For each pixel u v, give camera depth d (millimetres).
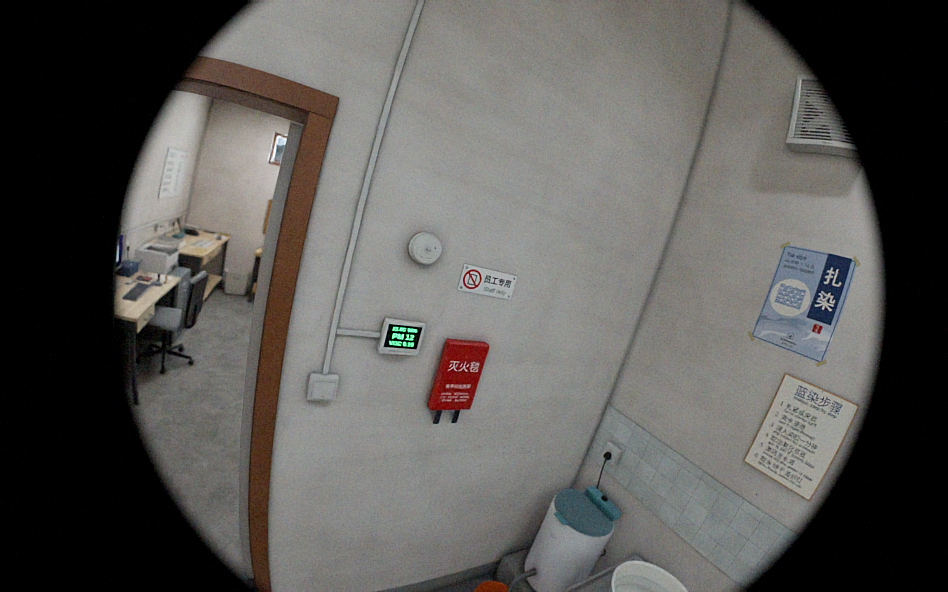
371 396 1165
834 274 1108
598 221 1460
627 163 1449
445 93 996
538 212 1291
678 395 1569
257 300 1078
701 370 1499
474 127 1073
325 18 778
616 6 1191
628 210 1534
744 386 1331
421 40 914
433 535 1525
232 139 4453
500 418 1509
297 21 748
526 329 1433
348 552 1308
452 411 1362
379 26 849
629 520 1641
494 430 1513
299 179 864
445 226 1122
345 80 854
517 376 1486
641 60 1327
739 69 1499
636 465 1670
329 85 839
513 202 1224
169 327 2505
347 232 977
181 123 3286
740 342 1377
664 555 1445
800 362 1170
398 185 1011
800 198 1241
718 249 1519
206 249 3673
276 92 774
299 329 984
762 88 1397
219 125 4304
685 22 1392
